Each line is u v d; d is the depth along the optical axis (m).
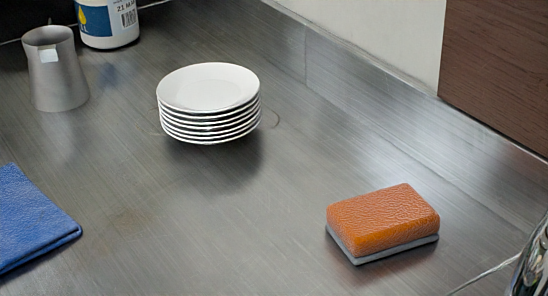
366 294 0.671
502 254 0.708
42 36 0.981
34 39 0.975
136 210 0.789
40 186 0.833
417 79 0.836
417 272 0.692
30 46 0.929
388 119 0.865
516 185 0.719
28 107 0.986
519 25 0.653
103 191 0.820
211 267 0.709
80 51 1.125
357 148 0.871
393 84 0.835
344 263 0.706
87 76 1.054
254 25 1.072
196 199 0.801
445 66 0.753
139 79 1.040
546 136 0.669
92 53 1.117
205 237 0.747
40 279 0.705
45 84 0.954
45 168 0.863
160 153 0.879
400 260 0.707
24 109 0.982
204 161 0.861
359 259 0.699
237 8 1.100
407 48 0.834
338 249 0.723
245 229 0.755
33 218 0.765
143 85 1.025
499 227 0.741
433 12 0.778
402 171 0.829
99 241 0.748
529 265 0.355
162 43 1.137
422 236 0.716
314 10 0.971
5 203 0.791
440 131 0.791
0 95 1.017
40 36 0.980
